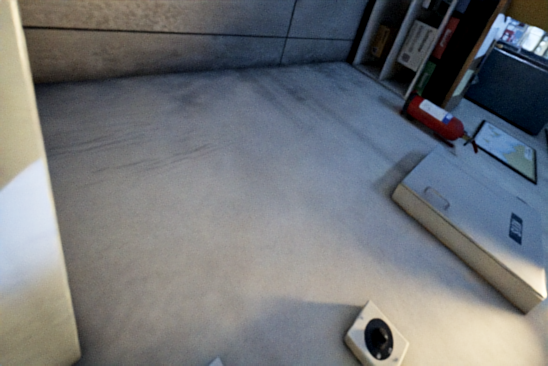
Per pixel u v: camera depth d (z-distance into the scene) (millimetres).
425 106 1553
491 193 1082
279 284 599
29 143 225
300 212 782
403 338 568
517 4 1533
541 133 2501
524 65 2249
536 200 1361
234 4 1206
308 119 1233
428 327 636
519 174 1547
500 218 958
